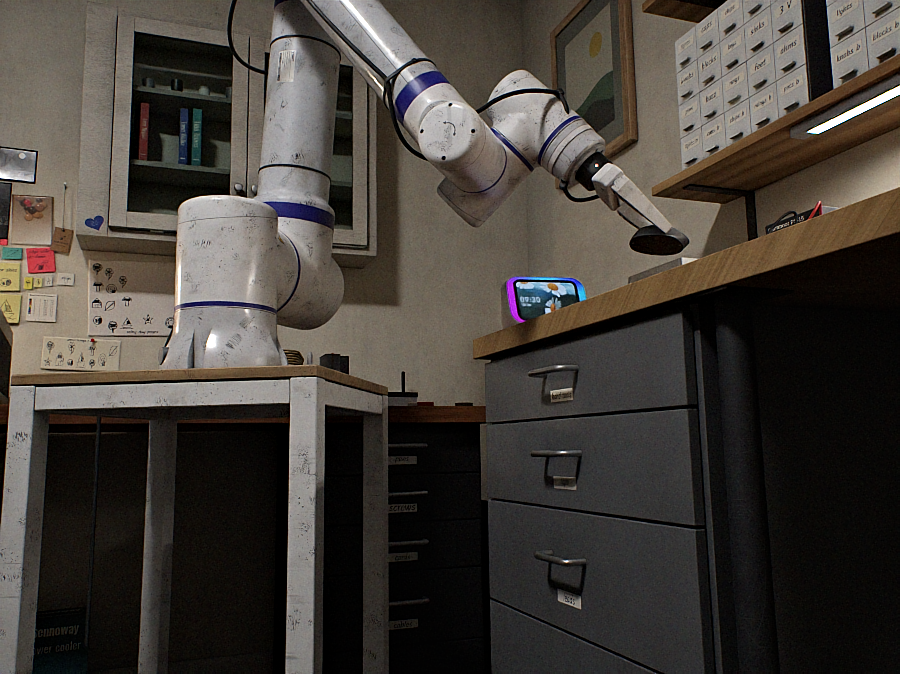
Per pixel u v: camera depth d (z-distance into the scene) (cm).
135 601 211.0
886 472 98.1
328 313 145.8
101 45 211.4
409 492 173.7
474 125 112.3
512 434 134.9
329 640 166.6
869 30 118.0
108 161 207.7
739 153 143.6
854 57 120.4
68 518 208.4
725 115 147.5
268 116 142.3
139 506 214.6
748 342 86.8
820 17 131.8
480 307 258.2
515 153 126.6
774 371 94.4
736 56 145.3
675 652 91.0
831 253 70.4
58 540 206.9
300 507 99.2
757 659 82.0
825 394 96.5
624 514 101.8
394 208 252.8
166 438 141.6
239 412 140.3
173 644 212.7
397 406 174.4
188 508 218.8
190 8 239.2
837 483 95.2
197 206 120.8
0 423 147.6
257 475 226.4
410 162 257.0
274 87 142.2
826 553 93.1
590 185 125.2
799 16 131.2
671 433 93.0
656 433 95.8
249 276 120.6
